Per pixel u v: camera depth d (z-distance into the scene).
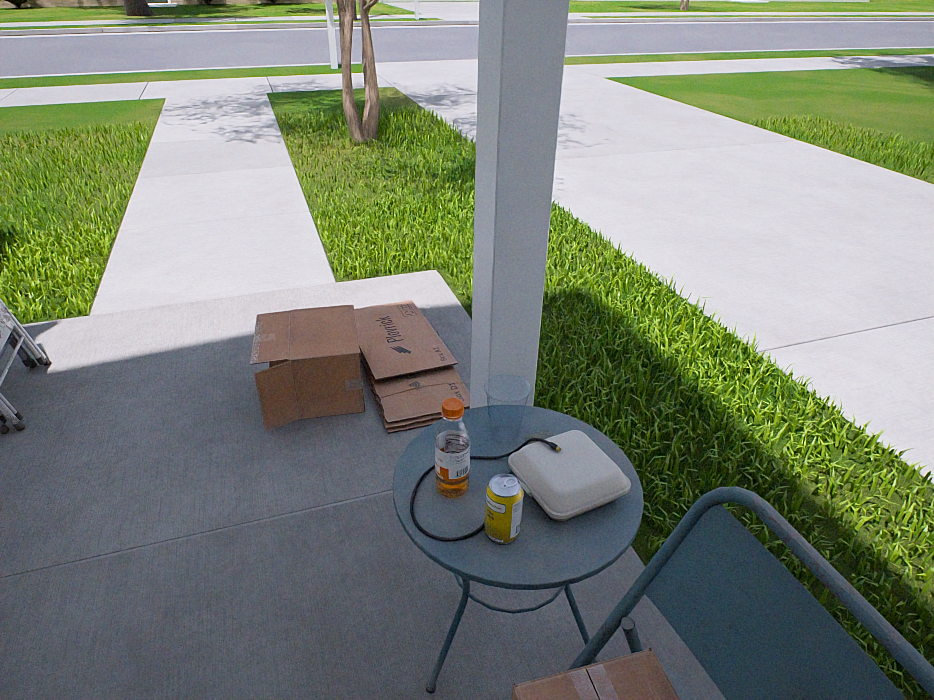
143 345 2.631
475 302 1.626
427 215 3.828
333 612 1.570
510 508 1.052
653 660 0.863
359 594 1.616
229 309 2.907
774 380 2.446
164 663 1.448
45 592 1.604
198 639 1.501
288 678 1.423
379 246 3.440
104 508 1.853
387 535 1.782
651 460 2.008
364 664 1.455
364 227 3.779
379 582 1.648
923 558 1.677
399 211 3.990
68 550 1.720
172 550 1.726
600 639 0.981
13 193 4.280
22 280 3.141
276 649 1.483
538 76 1.257
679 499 1.834
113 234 3.625
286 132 5.704
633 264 3.263
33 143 5.407
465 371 2.495
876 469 2.006
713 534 0.865
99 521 1.810
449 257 3.394
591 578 1.666
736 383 2.409
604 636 0.977
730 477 1.948
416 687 1.410
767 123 6.252
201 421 2.207
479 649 1.490
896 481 1.986
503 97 1.256
